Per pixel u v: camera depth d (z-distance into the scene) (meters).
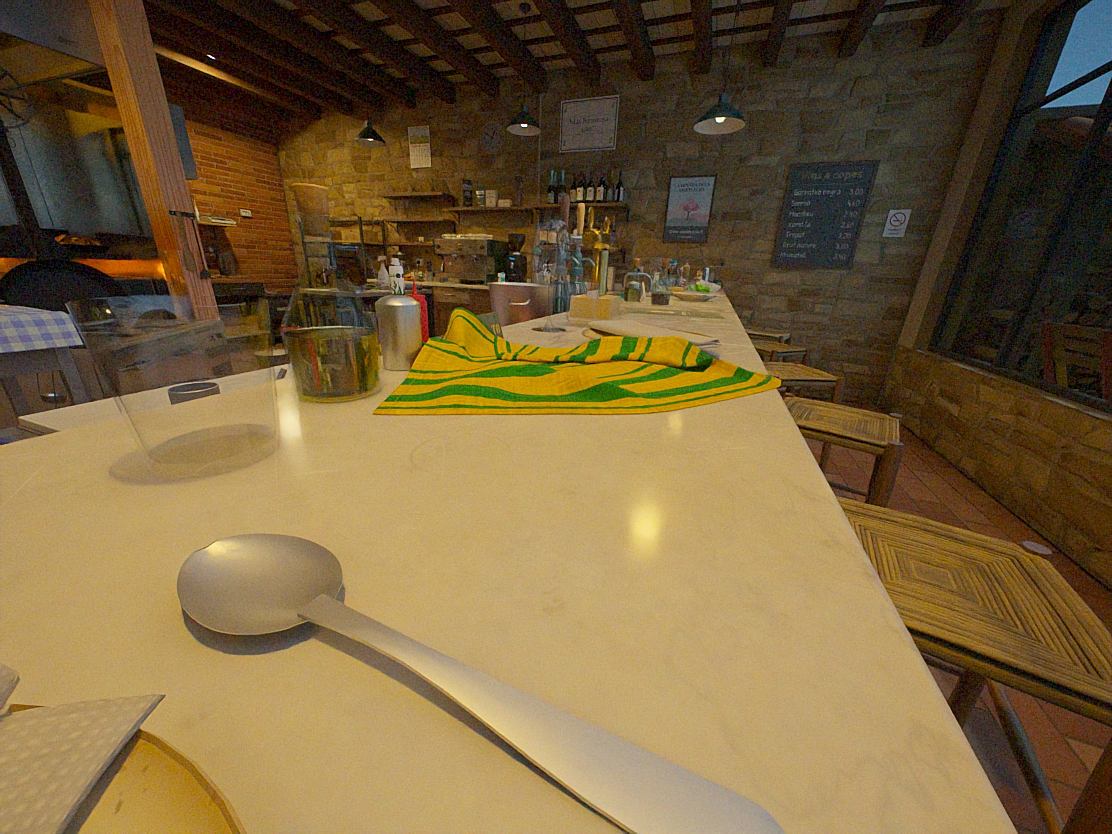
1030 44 2.625
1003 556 0.636
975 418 2.463
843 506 0.749
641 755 0.096
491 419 0.312
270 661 0.118
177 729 0.100
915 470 2.515
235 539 0.154
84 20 2.724
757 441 0.291
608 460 0.252
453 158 4.582
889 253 3.437
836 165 3.373
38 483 0.202
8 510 0.180
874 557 0.620
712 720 0.107
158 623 0.128
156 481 0.208
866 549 0.636
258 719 0.103
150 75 2.882
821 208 3.501
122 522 0.175
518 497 0.207
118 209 3.298
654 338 0.528
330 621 0.122
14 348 1.385
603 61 3.747
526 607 0.140
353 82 4.267
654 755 0.097
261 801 0.087
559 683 0.115
